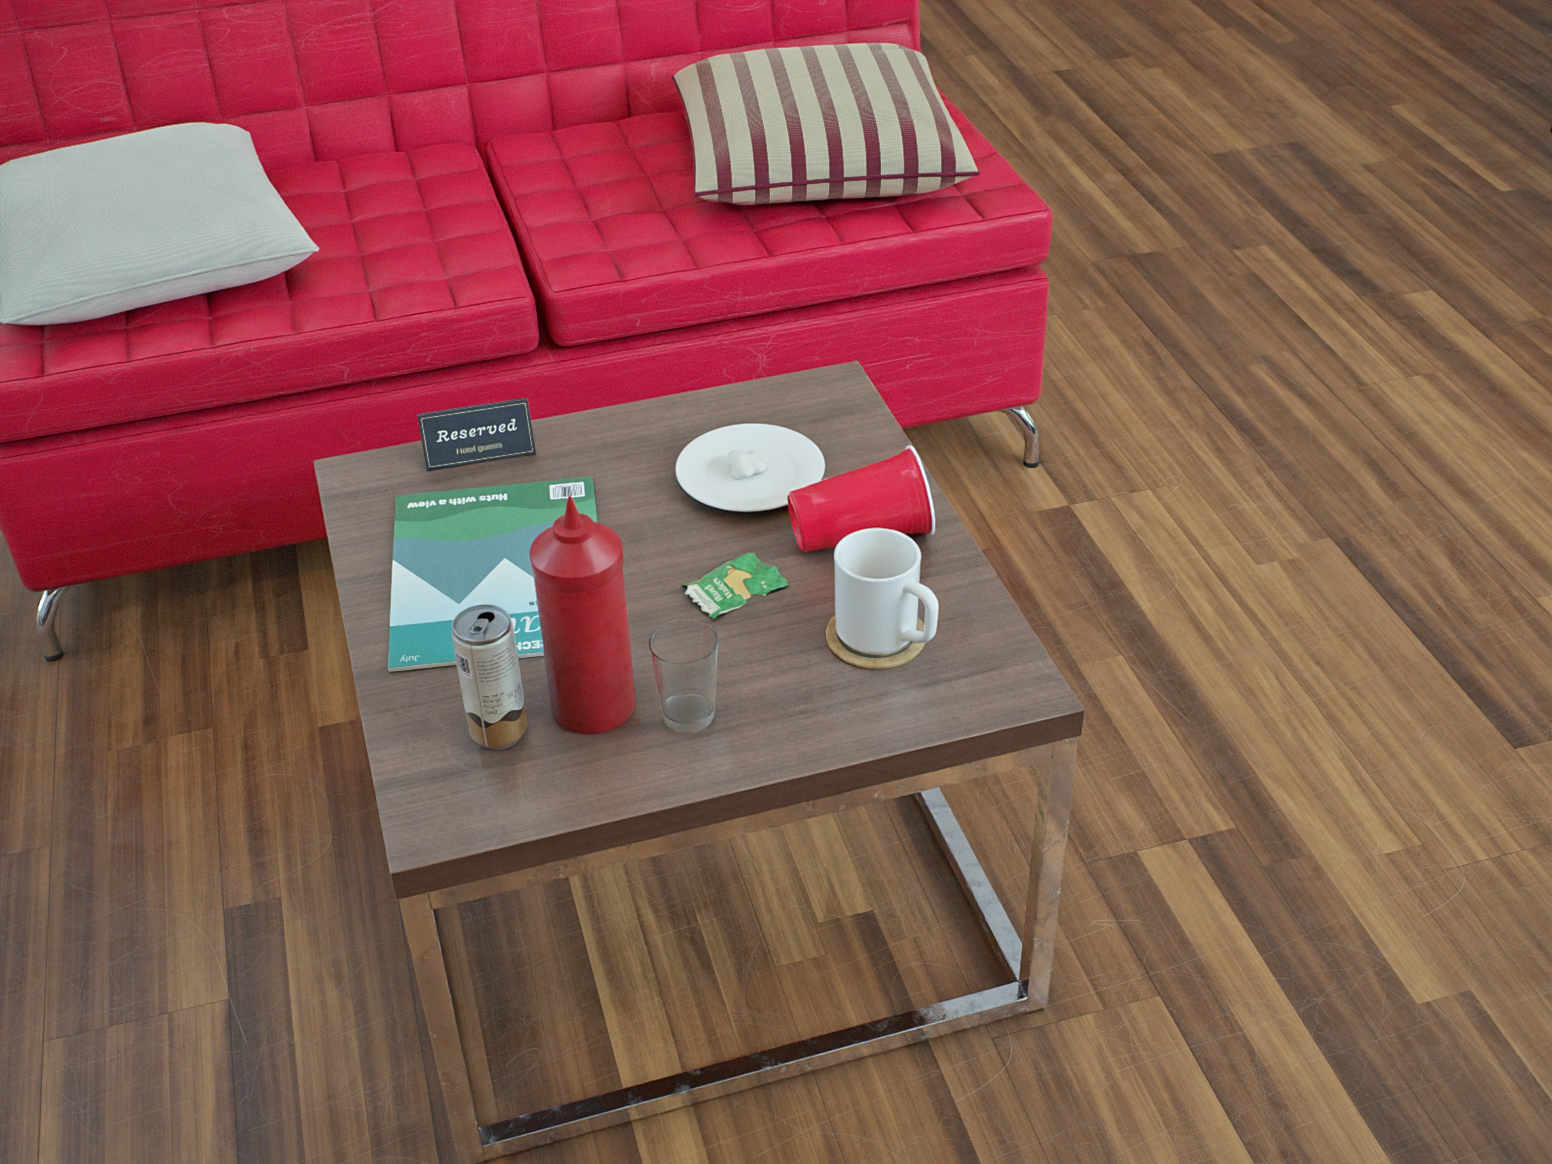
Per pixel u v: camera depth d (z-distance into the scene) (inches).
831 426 79.07
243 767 87.83
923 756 63.56
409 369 90.28
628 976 77.44
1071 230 128.98
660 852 62.58
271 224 88.35
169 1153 71.02
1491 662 92.16
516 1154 70.70
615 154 101.86
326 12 100.68
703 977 77.32
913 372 99.46
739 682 66.12
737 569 70.66
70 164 91.30
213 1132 71.73
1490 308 119.50
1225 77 149.14
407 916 60.70
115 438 87.96
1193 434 108.65
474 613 61.45
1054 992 76.37
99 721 90.58
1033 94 147.21
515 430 77.27
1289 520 101.81
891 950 78.29
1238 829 83.46
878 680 66.07
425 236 95.00
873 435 78.47
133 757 88.52
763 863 82.35
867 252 93.94
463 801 61.64
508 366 92.19
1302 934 78.57
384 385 90.92
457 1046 65.55
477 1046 74.74
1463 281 122.34
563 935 79.27
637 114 108.14
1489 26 156.49
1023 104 145.74
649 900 80.75
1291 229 128.51
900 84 97.42
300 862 82.91
